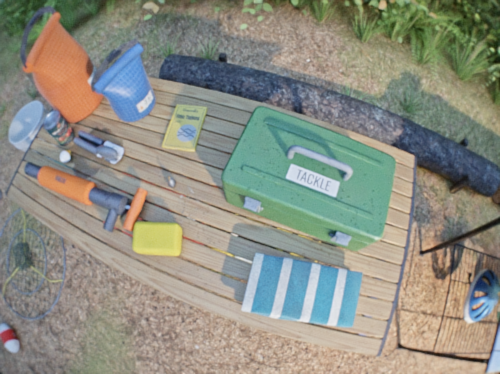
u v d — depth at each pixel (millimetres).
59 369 999
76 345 1077
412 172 685
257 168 540
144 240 567
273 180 527
